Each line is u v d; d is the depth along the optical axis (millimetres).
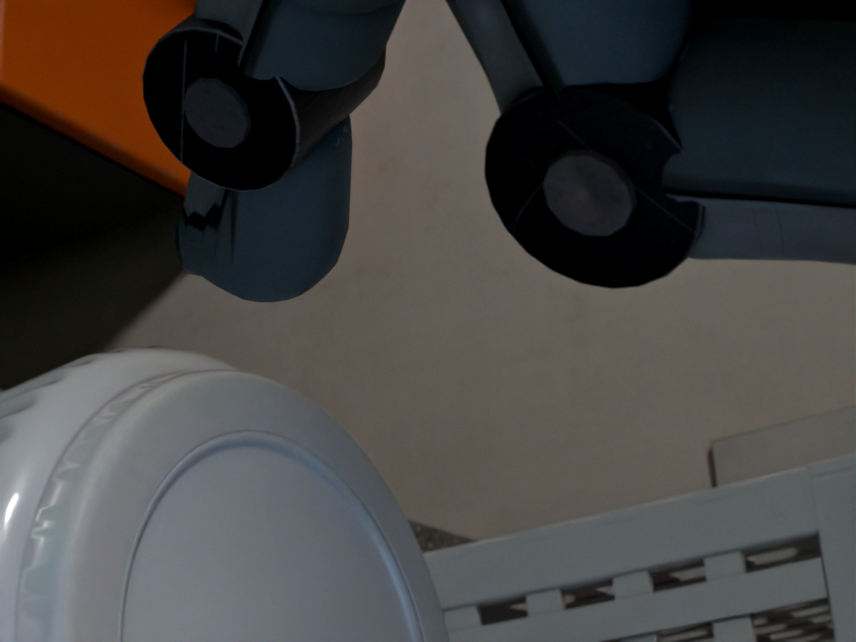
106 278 1377
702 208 90
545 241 97
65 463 199
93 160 1197
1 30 1077
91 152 1172
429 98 1235
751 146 86
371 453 1170
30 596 185
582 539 475
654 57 90
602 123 90
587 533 475
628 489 1049
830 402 989
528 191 95
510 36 91
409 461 1150
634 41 89
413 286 1192
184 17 1296
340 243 144
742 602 442
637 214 93
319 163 134
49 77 1112
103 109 1162
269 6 119
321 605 234
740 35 89
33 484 195
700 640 745
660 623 454
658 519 464
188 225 141
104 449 199
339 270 1235
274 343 1250
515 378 1121
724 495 454
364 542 250
